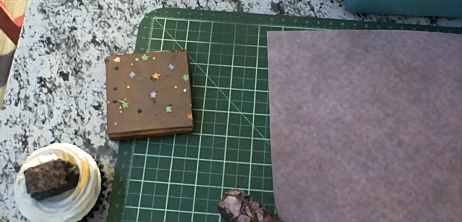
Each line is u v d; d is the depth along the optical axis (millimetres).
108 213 428
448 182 429
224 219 424
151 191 434
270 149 447
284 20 496
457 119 446
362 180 433
